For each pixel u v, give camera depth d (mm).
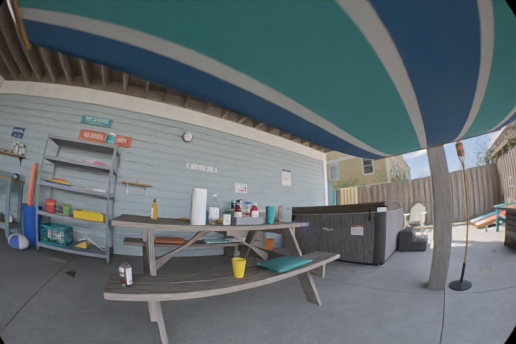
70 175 1869
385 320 778
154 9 185
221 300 1389
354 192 6310
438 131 482
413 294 968
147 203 2610
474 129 396
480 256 872
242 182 3723
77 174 1941
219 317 1089
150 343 618
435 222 1073
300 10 192
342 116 476
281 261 1236
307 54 279
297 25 221
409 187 5021
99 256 1613
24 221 992
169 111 3016
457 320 349
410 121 441
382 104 384
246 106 466
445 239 943
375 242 2116
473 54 113
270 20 218
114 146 1988
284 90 391
